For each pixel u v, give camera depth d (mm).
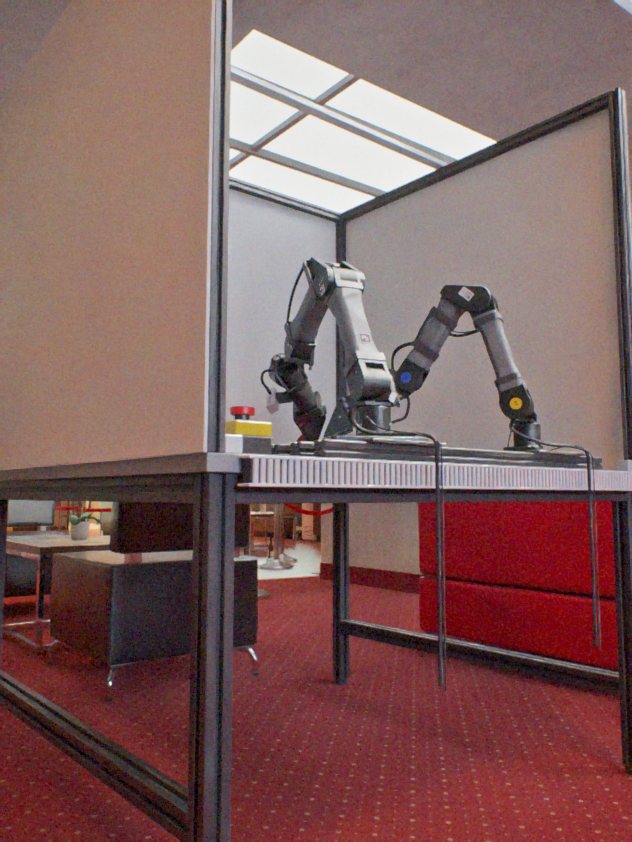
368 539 5282
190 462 1034
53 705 1500
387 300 2534
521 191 2126
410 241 2466
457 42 3344
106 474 1258
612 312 1879
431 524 2955
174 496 1084
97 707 2240
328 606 4282
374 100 5989
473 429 2203
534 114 3974
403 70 3565
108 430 1250
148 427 1132
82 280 1394
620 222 1848
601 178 1929
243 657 2934
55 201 1548
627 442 1795
